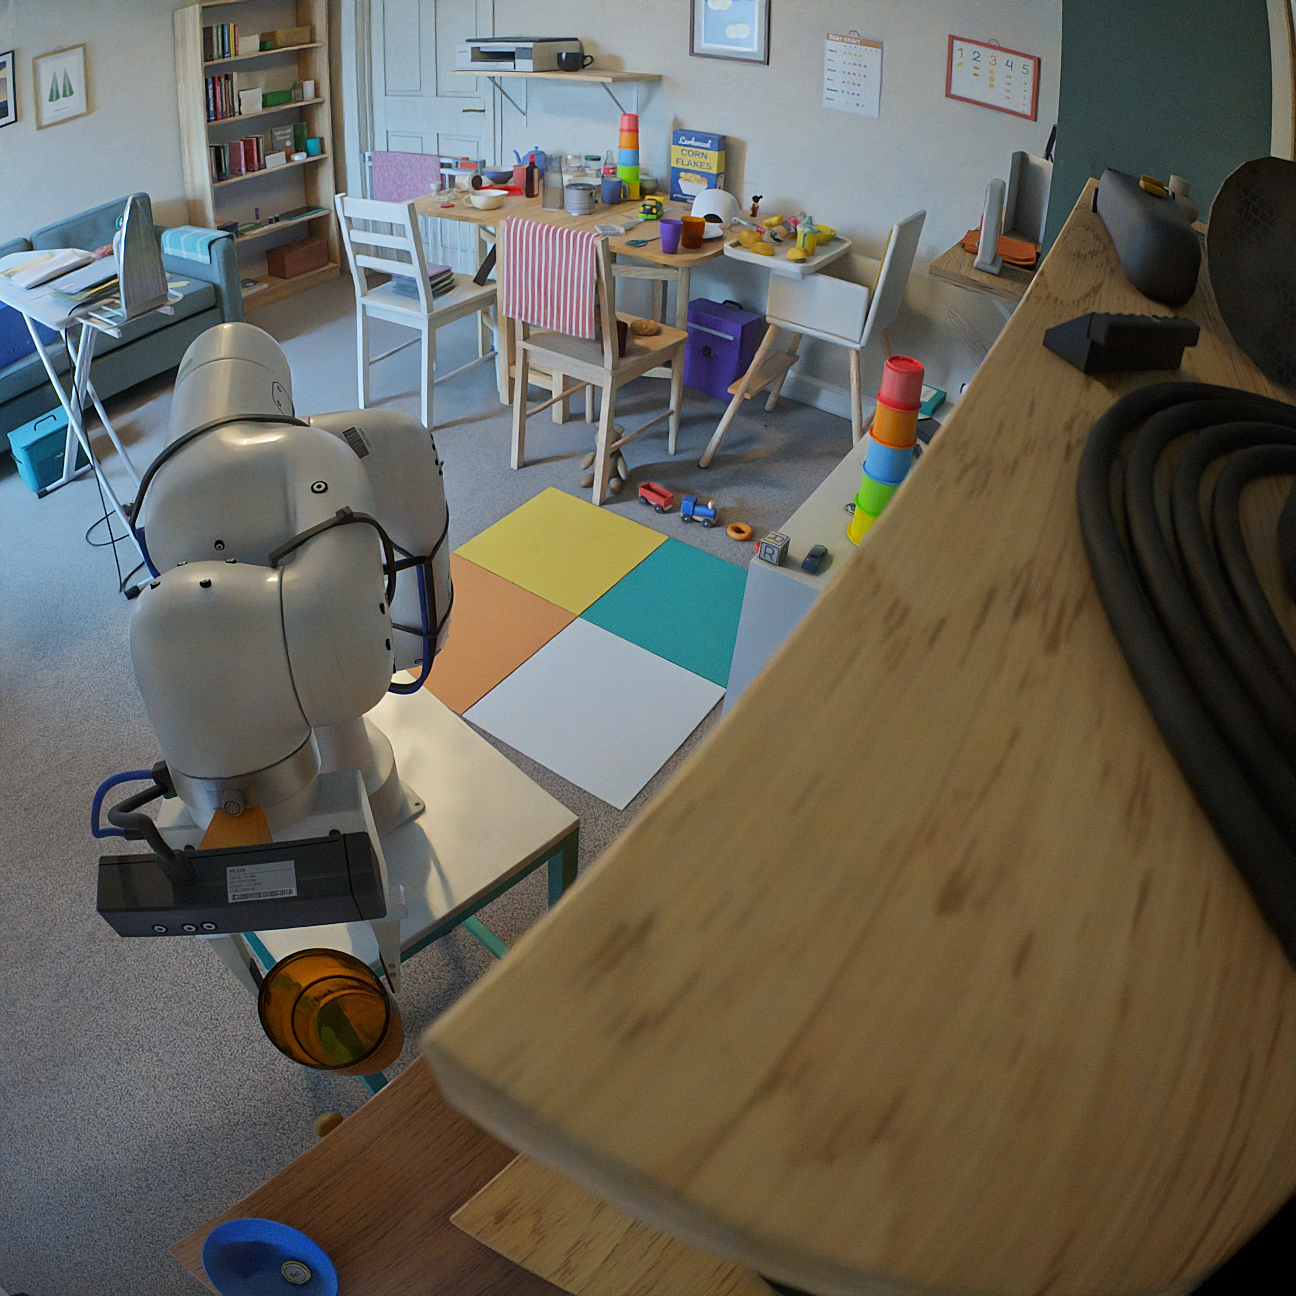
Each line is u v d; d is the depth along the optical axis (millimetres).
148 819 268
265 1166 1004
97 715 1883
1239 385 171
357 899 299
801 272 2367
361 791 397
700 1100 50
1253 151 576
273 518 401
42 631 2130
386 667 362
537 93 3369
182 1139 1015
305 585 352
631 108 3140
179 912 283
